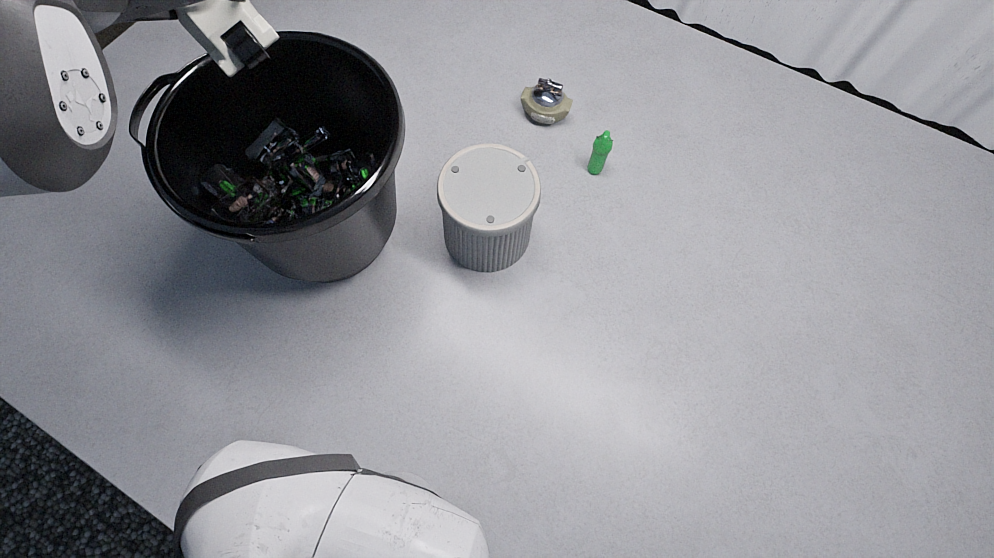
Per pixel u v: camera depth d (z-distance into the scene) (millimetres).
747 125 1027
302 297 875
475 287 886
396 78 1063
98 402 804
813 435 798
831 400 819
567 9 1145
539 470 773
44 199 942
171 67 1067
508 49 1097
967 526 751
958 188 976
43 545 1529
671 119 1030
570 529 743
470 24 1124
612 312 871
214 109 744
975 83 945
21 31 255
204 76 708
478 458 779
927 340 859
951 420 809
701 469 777
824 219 946
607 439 792
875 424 805
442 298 877
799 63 1079
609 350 846
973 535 746
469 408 807
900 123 1034
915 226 943
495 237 787
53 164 281
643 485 767
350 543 385
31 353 832
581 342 851
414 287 885
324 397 811
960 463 784
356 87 760
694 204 955
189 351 837
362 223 710
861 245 926
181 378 820
